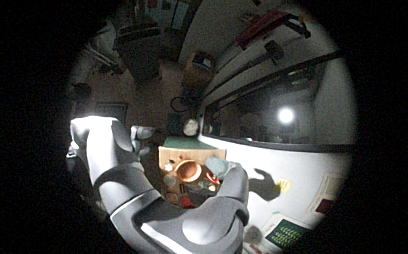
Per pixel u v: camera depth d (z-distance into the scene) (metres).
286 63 0.179
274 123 0.265
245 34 0.207
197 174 0.387
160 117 1.018
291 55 0.132
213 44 0.755
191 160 0.375
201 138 1.013
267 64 0.296
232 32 0.489
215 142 0.703
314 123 0.090
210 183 0.389
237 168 0.111
